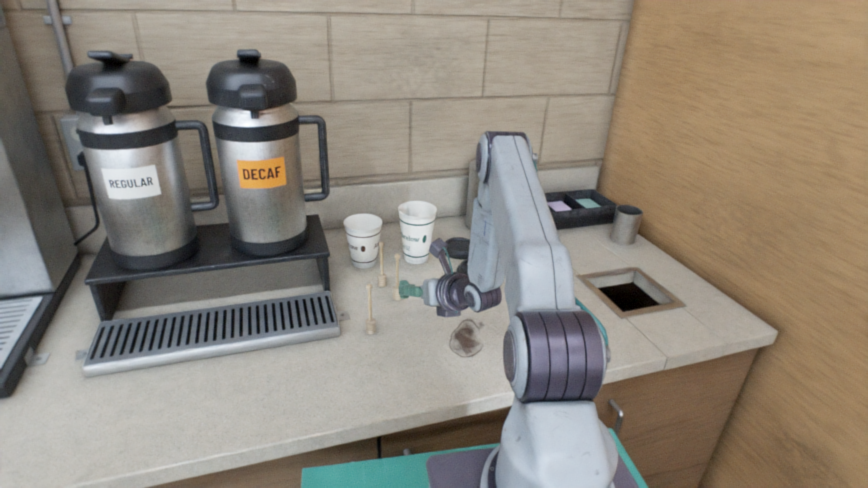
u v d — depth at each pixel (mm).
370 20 1207
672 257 1371
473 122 1412
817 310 1006
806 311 1029
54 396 823
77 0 1011
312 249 1063
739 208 1154
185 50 1113
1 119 885
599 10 1378
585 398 435
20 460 714
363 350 961
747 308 1163
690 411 1148
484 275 762
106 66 835
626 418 1077
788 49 1003
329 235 1367
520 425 441
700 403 1147
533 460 405
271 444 764
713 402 1163
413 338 1000
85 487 691
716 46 1163
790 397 1082
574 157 1574
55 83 1063
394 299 1112
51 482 686
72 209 1169
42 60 1038
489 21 1298
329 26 1184
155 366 897
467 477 496
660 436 1156
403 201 1433
